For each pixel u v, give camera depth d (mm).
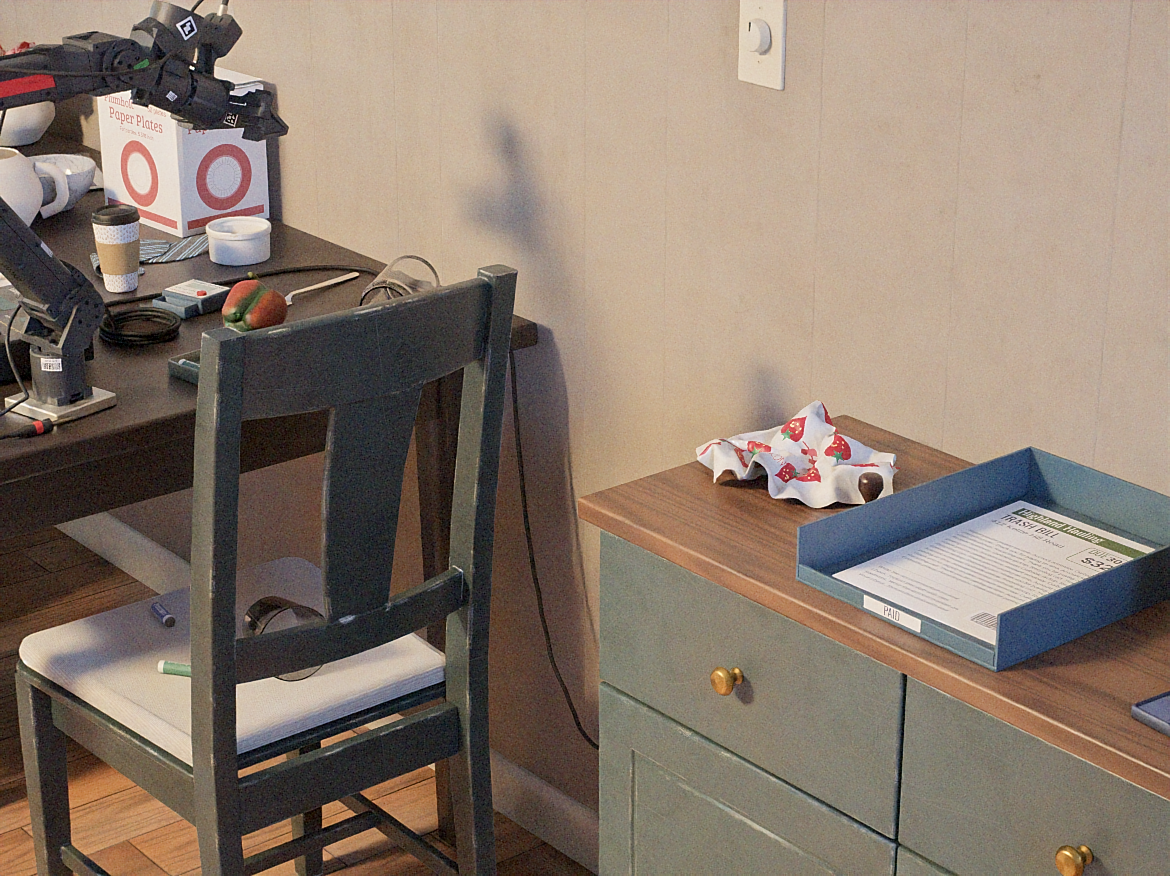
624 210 2913
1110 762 1951
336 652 2630
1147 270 2311
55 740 2919
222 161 3436
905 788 2169
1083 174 2346
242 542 3870
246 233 3279
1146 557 2171
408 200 3272
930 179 2506
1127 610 2175
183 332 3027
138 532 4155
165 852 3322
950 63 2447
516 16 2991
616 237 2937
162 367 2902
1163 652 2109
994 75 2405
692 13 2735
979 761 2086
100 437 2694
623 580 2431
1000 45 2390
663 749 2444
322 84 3374
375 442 2537
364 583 2625
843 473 2416
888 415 2636
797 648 2242
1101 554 2296
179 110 2778
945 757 2118
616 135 2892
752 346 2787
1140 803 1950
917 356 2580
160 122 3389
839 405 2694
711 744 2384
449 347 2546
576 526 3142
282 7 3409
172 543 4066
